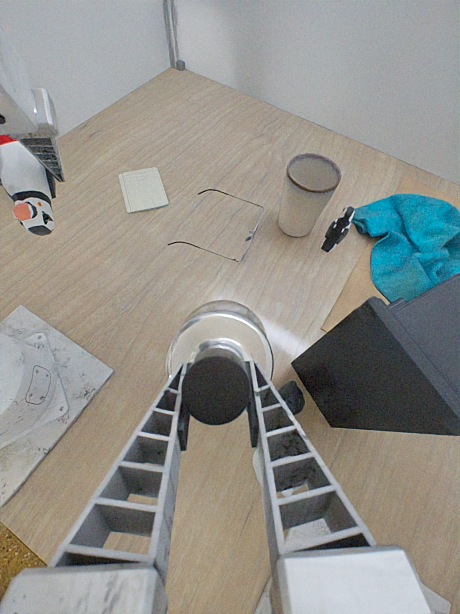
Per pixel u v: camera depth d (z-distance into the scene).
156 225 0.506
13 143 0.199
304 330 0.435
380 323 0.192
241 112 0.681
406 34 0.483
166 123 0.640
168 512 0.070
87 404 0.362
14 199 0.197
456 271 0.460
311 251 0.505
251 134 0.645
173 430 0.083
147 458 0.087
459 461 0.368
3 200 0.506
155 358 0.399
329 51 0.559
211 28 0.640
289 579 0.051
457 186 0.617
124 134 0.612
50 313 0.417
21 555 0.843
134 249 0.479
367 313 0.197
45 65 0.504
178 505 0.325
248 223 0.524
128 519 0.068
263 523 0.323
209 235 0.505
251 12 0.577
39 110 0.155
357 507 0.337
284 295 0.461
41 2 0.453
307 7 0.525
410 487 0.350
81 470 0.333
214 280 0.464
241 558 0.308
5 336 0.314
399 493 0.346
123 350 0.401
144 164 0.574
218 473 0.342
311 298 0.462
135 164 0.573
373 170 0.620
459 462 0.367
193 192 0.549
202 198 0.544
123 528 0.071
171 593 0.291
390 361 0.200
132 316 0.425
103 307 0.428
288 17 0.551
